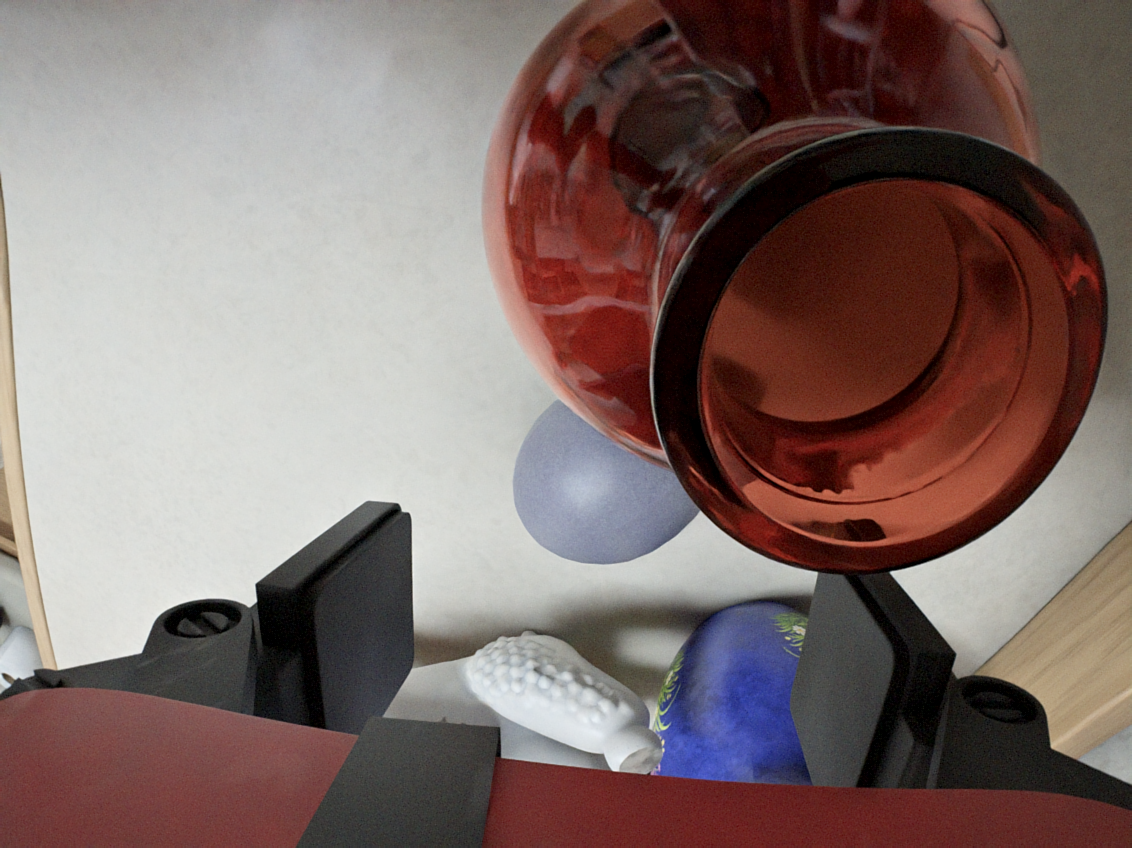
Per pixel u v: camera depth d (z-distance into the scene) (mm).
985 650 310
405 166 195
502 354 236
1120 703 228
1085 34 148
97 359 245
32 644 1101
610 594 304
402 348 237
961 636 304
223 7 161
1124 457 230
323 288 224
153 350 242
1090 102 157
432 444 262
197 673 61
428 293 223
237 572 317
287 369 245
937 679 68
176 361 245
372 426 259
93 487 291
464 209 204
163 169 195
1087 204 173
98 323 234
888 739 72
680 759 243
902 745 68
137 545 312
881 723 72
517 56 170
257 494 285
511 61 172
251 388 251
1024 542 264
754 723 229
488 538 290
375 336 235
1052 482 243
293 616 77
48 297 227
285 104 181
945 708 64
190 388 253
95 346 241
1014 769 50
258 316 232
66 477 288
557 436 206
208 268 220
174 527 302
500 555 295
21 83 176
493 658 263
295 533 297
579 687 237
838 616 93
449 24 165
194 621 75
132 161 192
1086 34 148
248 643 68
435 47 170
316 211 206
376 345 237
